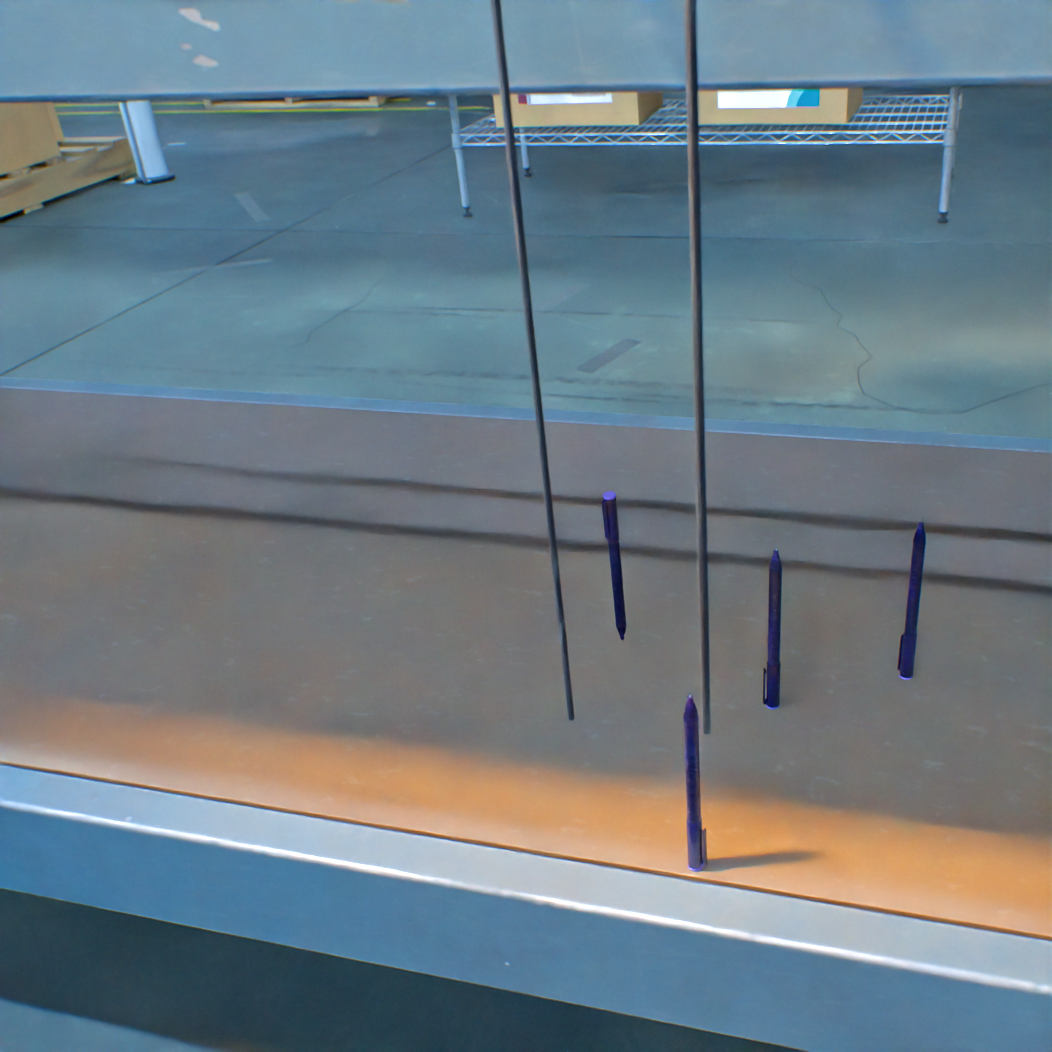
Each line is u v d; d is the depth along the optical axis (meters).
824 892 0.714
